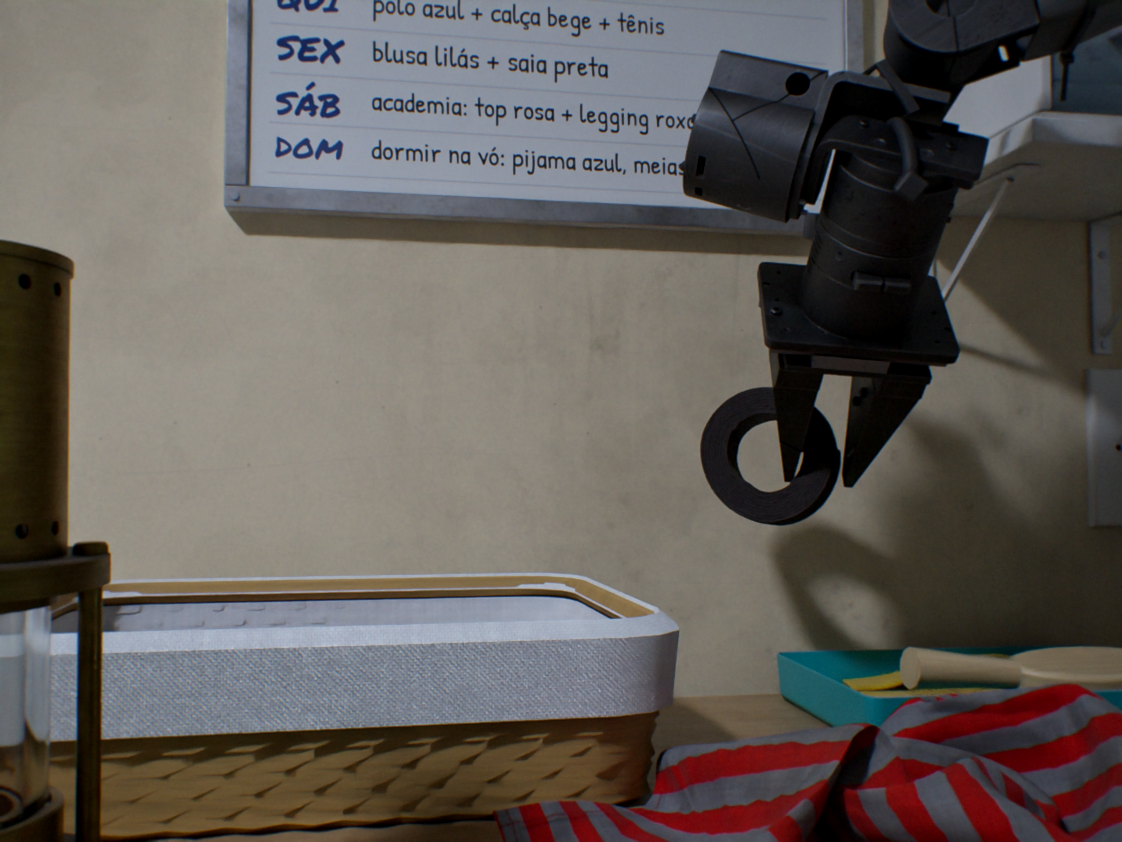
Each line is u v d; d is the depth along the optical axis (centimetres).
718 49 74.6
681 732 61.6
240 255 69.3
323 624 65.5
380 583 66.1
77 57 68.0
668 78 73.8
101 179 68.0
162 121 68.8
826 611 75.3
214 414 68.5
